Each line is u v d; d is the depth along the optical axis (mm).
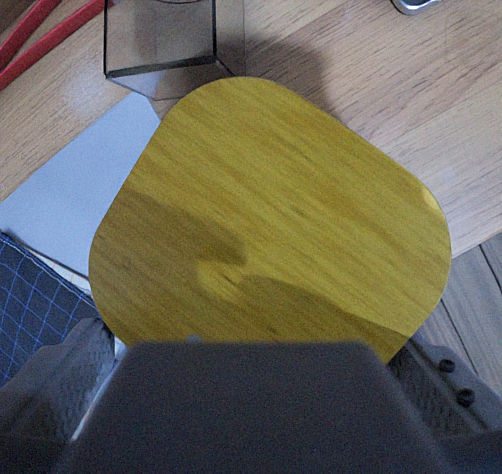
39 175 338
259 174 115
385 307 111
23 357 354
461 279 1097
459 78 261
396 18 265
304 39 281
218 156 117
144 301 128
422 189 106
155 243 124
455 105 264
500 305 1078
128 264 127
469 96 261
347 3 271
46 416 86
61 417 94
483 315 1093
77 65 323
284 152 113
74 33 320
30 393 87
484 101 259
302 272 115
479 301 1091
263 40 288
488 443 55
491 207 267
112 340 142
